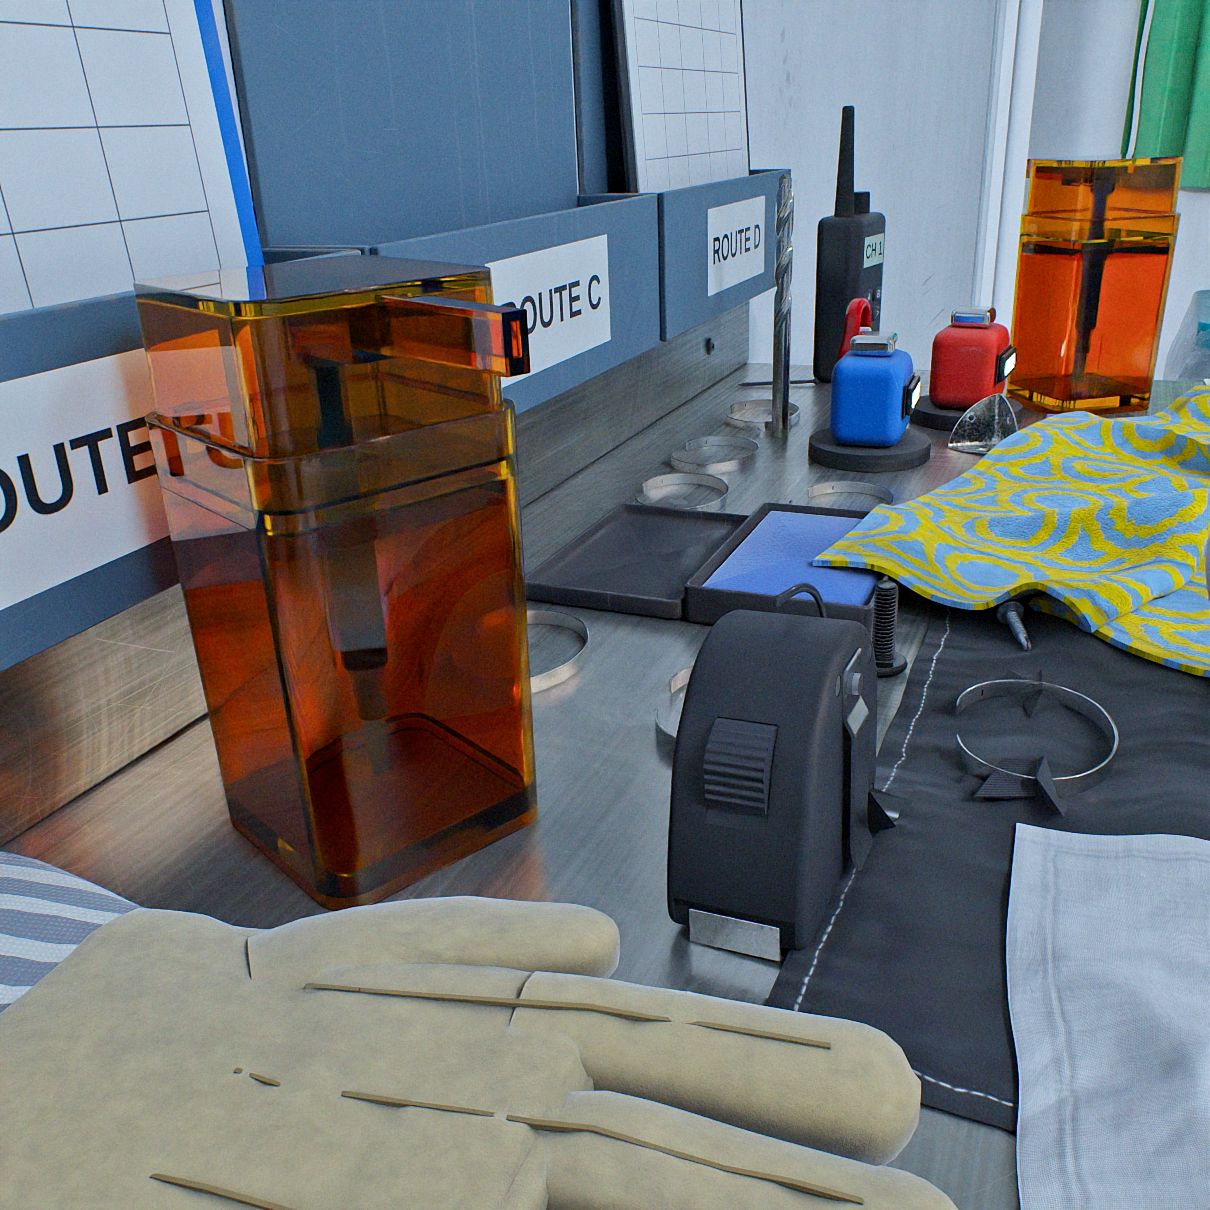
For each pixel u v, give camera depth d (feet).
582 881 0.966
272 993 0.693
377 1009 0.677
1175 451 1.958
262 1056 0.647
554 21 1.870
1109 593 1.356
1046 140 10.529
